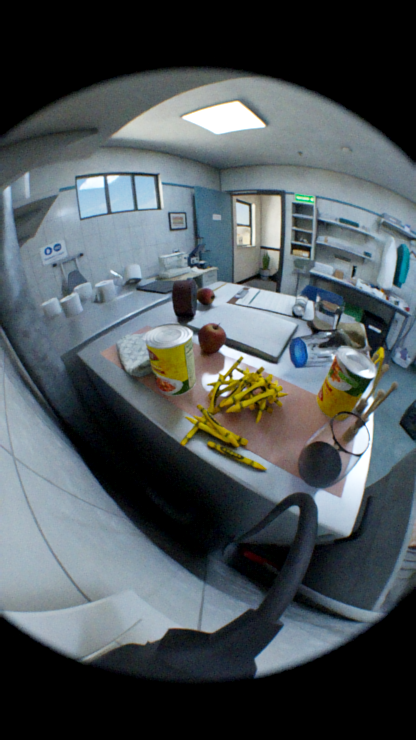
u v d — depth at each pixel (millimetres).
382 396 159
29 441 162
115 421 673
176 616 63
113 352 456
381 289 1675
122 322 620
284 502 77
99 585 58
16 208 192
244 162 1665
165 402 326
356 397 219
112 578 76
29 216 278
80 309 735
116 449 671
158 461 545
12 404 174
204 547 829
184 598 105
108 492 374
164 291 763
